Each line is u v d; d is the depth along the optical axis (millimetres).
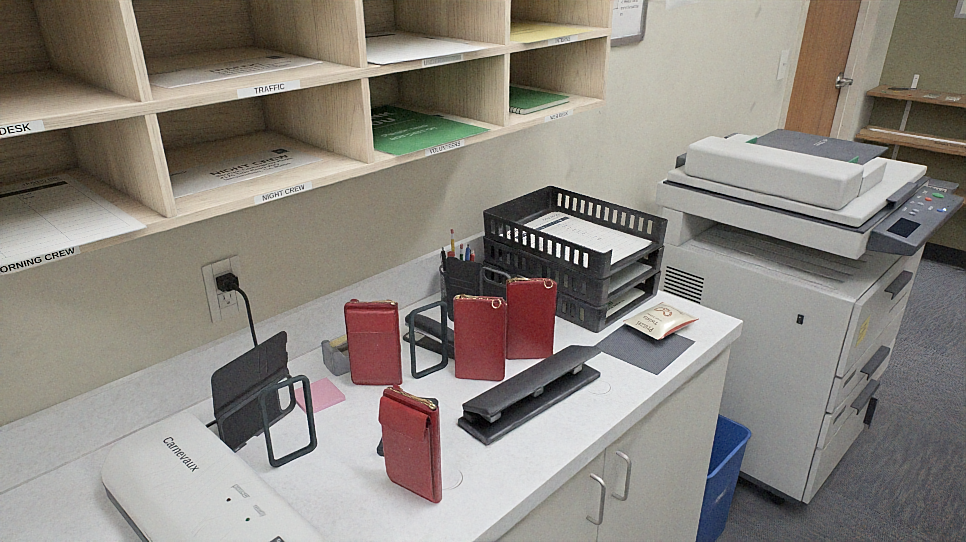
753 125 2797
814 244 1883
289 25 1079
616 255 1532
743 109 2681
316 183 995
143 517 948
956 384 2893
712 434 1692
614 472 1328
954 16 3514
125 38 765
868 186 1948
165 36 1067
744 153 1964
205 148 1126
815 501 2301
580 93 1485
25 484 1098
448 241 1685
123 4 749
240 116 1194
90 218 849
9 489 1086
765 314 2049
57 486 1093
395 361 1288
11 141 965
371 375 1306
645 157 2251
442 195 1621
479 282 1452
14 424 1072
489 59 1225
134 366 1201
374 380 1315
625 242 1596
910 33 3673
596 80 1447
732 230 2300
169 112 1106
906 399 2800
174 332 1235
